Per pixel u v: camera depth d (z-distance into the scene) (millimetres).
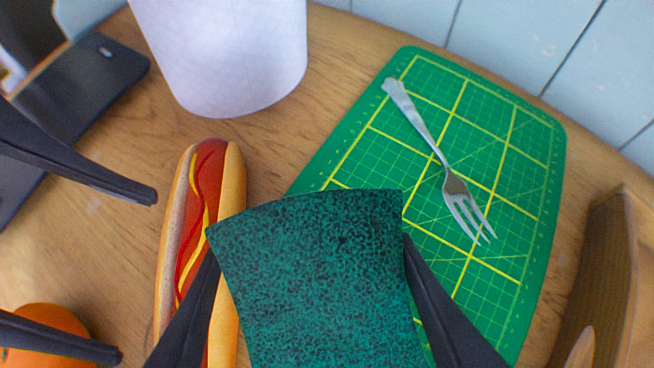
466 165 199
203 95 194
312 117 219
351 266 96
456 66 249
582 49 177
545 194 189
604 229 153
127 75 220
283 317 90
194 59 163
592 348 131
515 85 247
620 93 178
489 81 242
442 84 236
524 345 144
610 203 158
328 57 251
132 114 221
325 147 203
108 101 206
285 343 88
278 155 203
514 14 195
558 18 173
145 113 222
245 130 212
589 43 170
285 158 202
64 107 205
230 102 203
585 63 184
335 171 195
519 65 228
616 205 150
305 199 100
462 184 188
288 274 94
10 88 279
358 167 196
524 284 159
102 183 74
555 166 201
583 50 177
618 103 185
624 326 97
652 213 141
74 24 271
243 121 216
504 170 198
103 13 300
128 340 141
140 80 224
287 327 90
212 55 163
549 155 206
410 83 235
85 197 184
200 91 191
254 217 97
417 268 94
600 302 122
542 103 238
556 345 138
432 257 169
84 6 270
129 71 223
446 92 232
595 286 134
